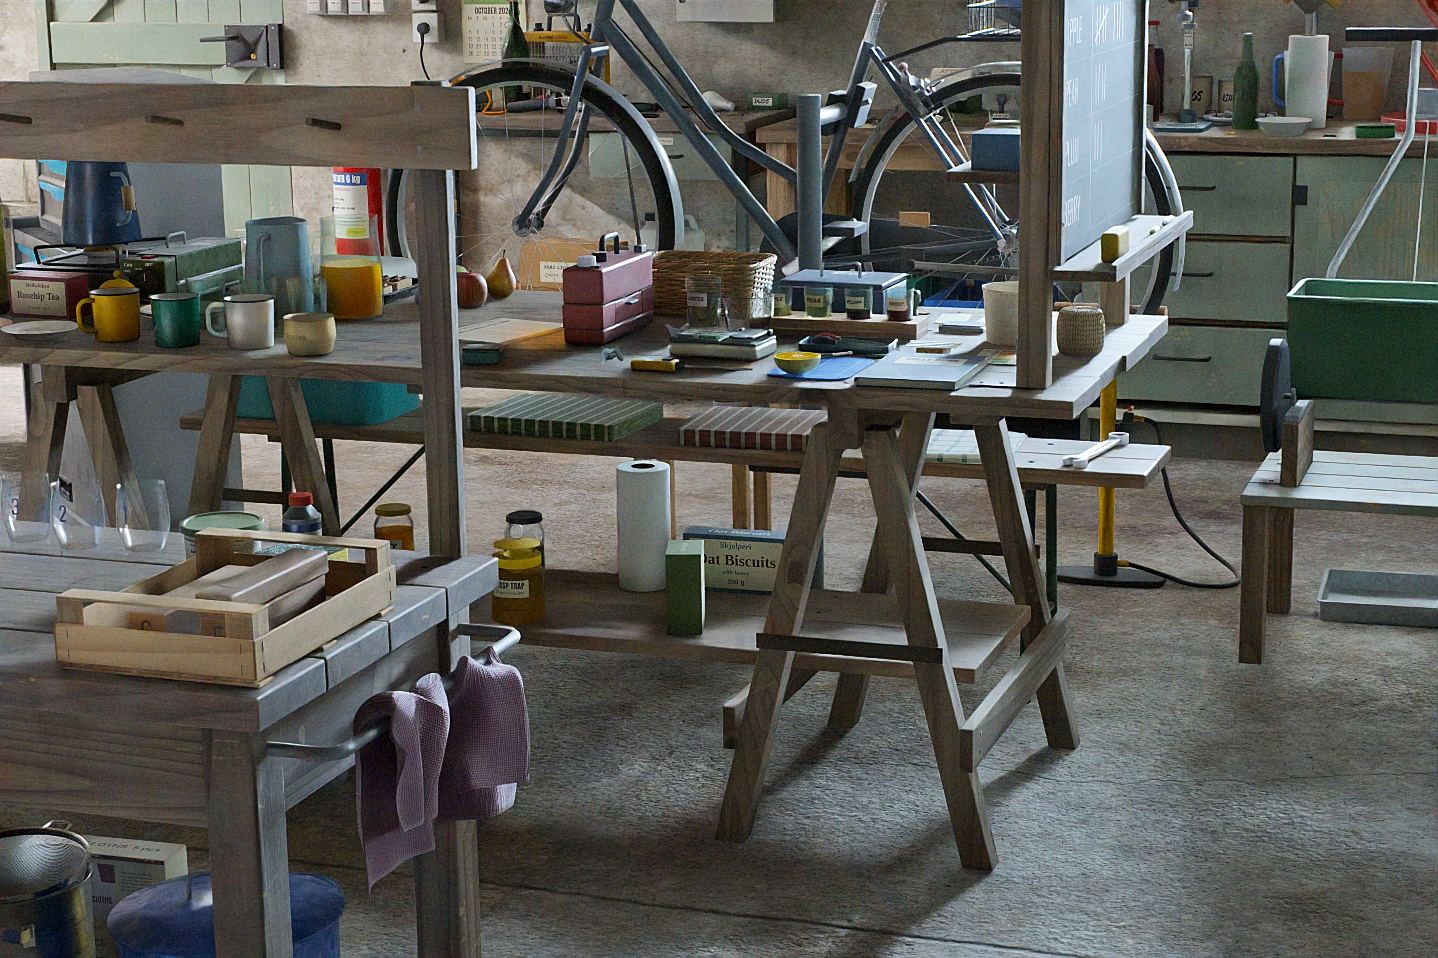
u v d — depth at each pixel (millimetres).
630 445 5049
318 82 8189
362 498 6615
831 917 3906
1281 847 4158
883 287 4502
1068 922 3874
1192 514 6322
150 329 4541
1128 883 4020
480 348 4158
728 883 4044
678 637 4425
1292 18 7168
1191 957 3742
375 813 2734
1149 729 4741
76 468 5928
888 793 4430
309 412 5294
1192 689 4969
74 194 4823
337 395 5263
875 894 3991
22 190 8632
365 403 5248
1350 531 6137
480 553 6055
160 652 2558
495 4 7931
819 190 5257
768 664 4125
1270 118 6730
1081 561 5905
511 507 6496
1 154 3079
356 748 2593
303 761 2689
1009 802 4378
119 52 8401
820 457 4021
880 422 4073
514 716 2838
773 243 5591
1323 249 6638
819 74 7646
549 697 4979
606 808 4379
